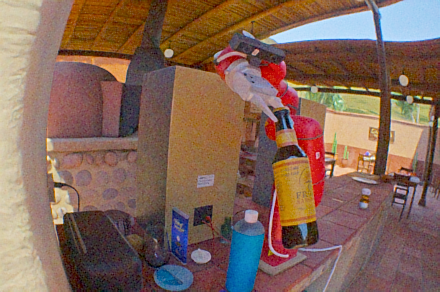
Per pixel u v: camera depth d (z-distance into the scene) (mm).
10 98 75
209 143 823
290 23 3508
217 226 910
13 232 80
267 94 465
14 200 82
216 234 914
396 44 2278
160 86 771
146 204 867
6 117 75
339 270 1296
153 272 645
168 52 3993
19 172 85
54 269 112
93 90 2326
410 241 2461
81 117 2233
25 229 87
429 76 2848
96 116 2396
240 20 3534
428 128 6212
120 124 2600
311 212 350
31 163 98
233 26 3602
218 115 828
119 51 4279
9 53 70
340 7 2666
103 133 2510
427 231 2720
